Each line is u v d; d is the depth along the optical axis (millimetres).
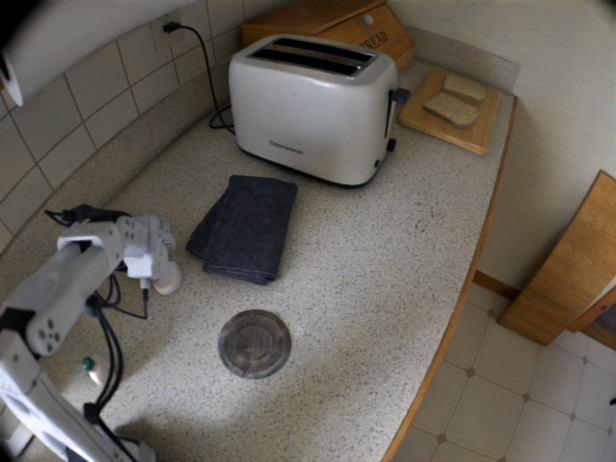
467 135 638
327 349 409
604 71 579
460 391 1218
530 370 1248
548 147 866
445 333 421
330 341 415
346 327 426
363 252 491
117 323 414
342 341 415
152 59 496
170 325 419
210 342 409
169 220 521
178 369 385
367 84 414
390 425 354
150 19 265
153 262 323
